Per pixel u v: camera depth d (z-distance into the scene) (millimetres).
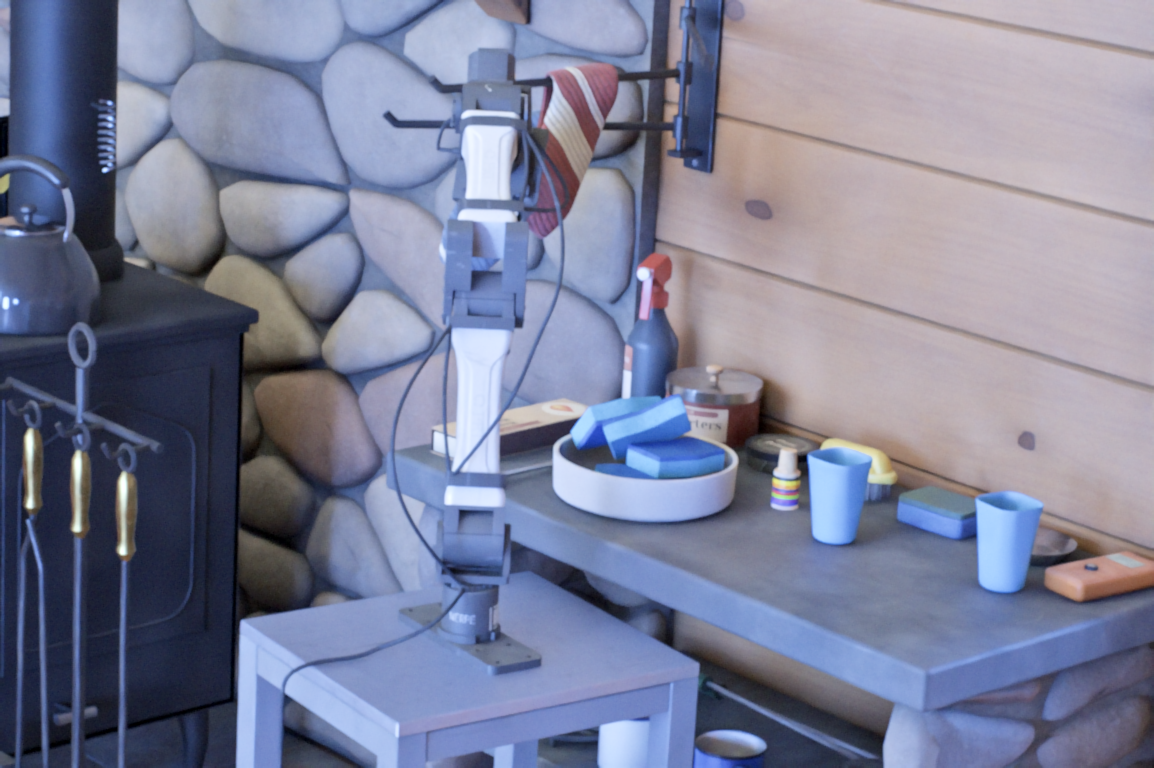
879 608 3269
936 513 3529
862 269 3717
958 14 3548
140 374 4099
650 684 3273
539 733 3203
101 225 4273
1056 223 3478
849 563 3410
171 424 4146
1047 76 3457
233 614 4308
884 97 3650
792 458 3578
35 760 4538
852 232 3721
